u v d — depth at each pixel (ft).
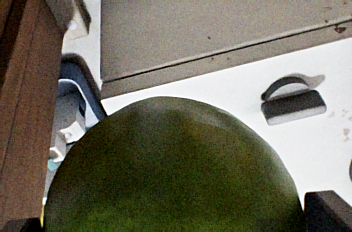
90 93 1.279
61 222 0.305
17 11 0.868
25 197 0.658
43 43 0.927
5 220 0.581
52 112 0.874
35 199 0.691
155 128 0.316
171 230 0.267
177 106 0.350
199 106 0.362
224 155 0.306
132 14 0.988
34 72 0.830
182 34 0.881
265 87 0.818
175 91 0.797
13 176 0.636
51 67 0.940
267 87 0.819
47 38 0.964
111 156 0.306
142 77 0.812
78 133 1.210
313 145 0.965
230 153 0.310
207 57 0.811
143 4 1.010
